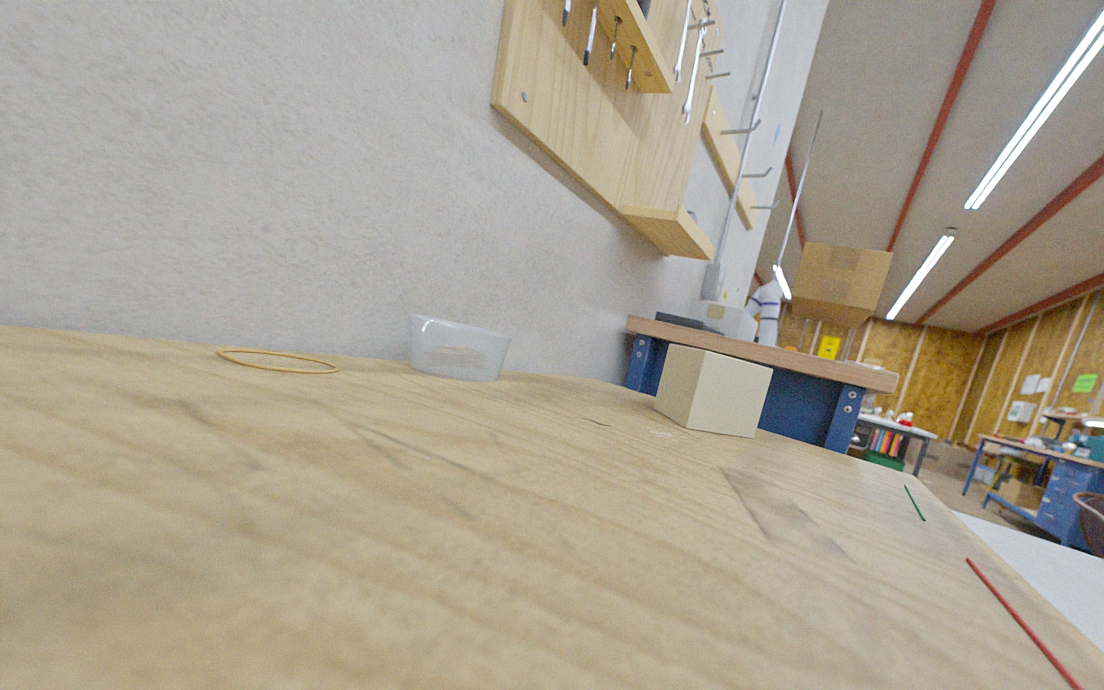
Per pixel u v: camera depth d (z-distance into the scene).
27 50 0.233
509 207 0.523
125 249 0.278
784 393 0.763
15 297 0.249
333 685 0.079
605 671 0.097
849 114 3.216
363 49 0.358
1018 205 3.904
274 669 0.080
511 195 0.521
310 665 0.082
